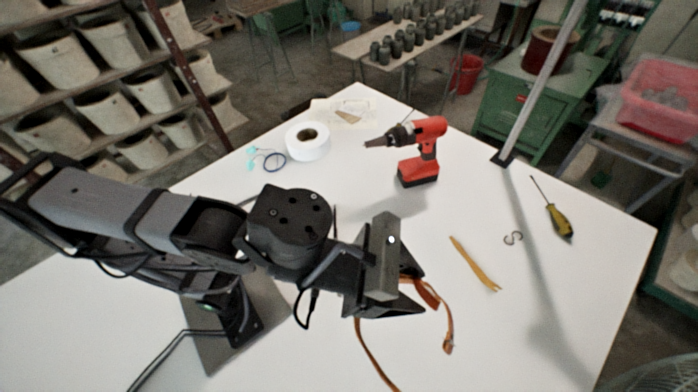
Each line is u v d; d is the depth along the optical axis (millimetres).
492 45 3035
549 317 591
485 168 874
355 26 3239
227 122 1657
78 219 289
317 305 633
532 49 1706
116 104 1215
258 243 254
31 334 621
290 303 639
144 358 580
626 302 600
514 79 1798
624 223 724
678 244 1348
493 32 3053
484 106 2072
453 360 551
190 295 483
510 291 630
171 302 654
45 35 1054
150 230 281
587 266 656
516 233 723
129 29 1119
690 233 1289
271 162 942
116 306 654
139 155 1403
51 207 287
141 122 1341
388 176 874
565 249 687
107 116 1215
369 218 777
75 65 1061
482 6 2866
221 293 513
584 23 2024
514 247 698
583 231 716
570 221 737
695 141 1301
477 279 652
